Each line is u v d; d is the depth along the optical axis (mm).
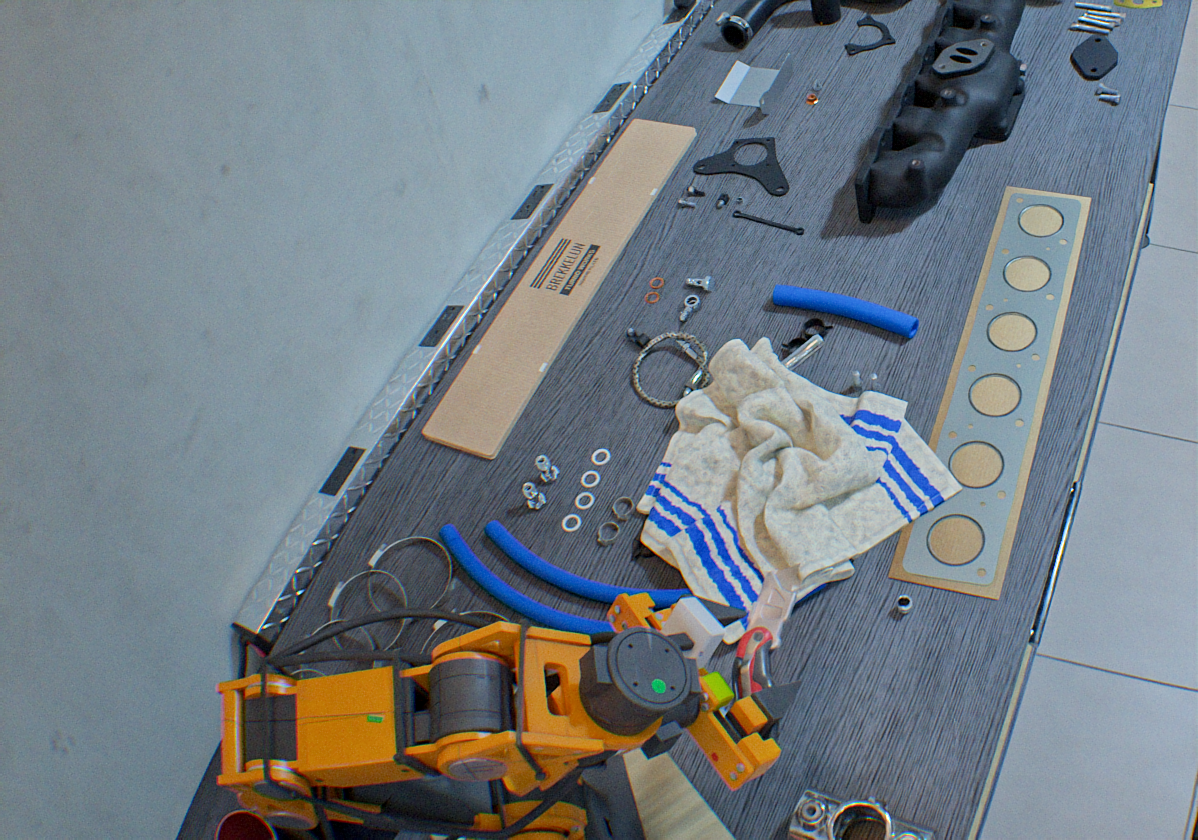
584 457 1140
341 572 1043
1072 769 1607
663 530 1048
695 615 681
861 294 1282
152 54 818
